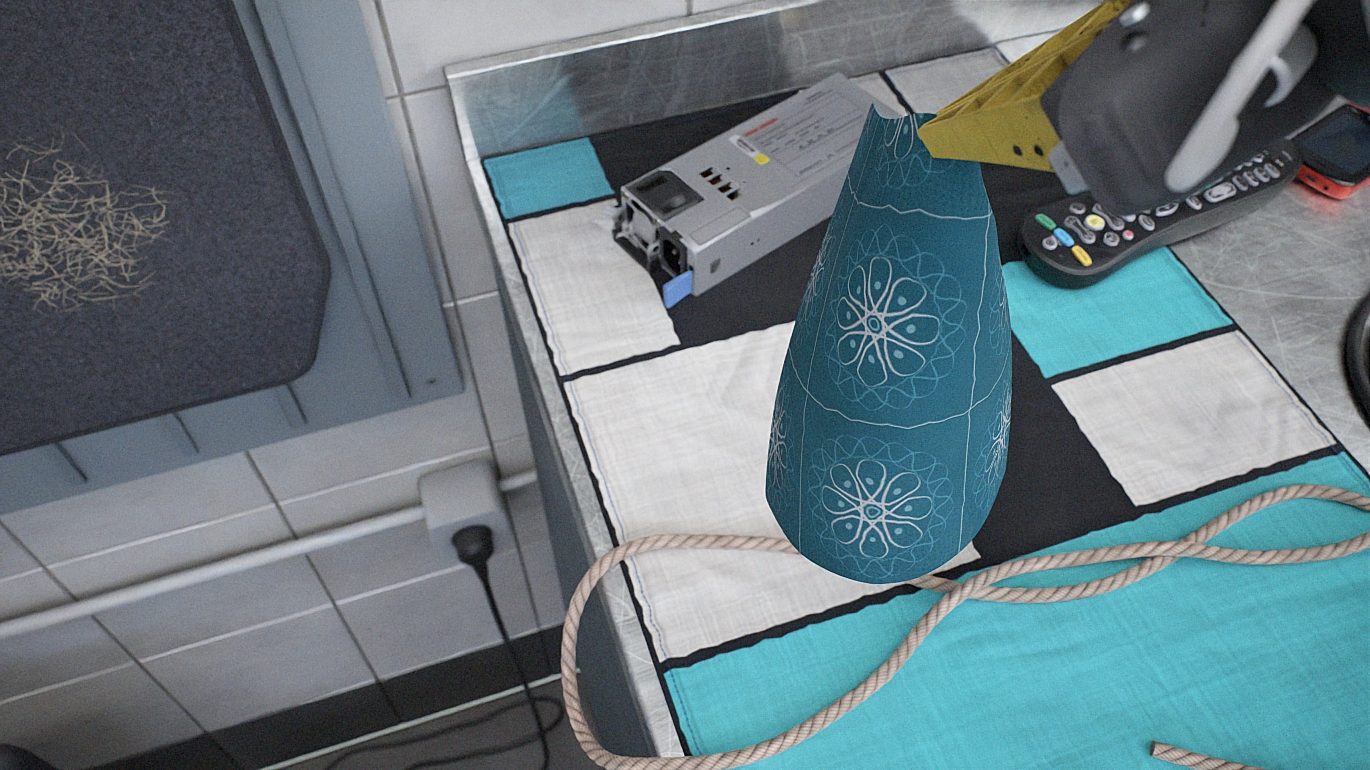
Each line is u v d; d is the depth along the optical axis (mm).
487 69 701
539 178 738
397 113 723
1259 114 205
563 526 830
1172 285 672
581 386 627
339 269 778
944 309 345
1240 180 690
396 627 1229
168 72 592
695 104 779
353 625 1195
